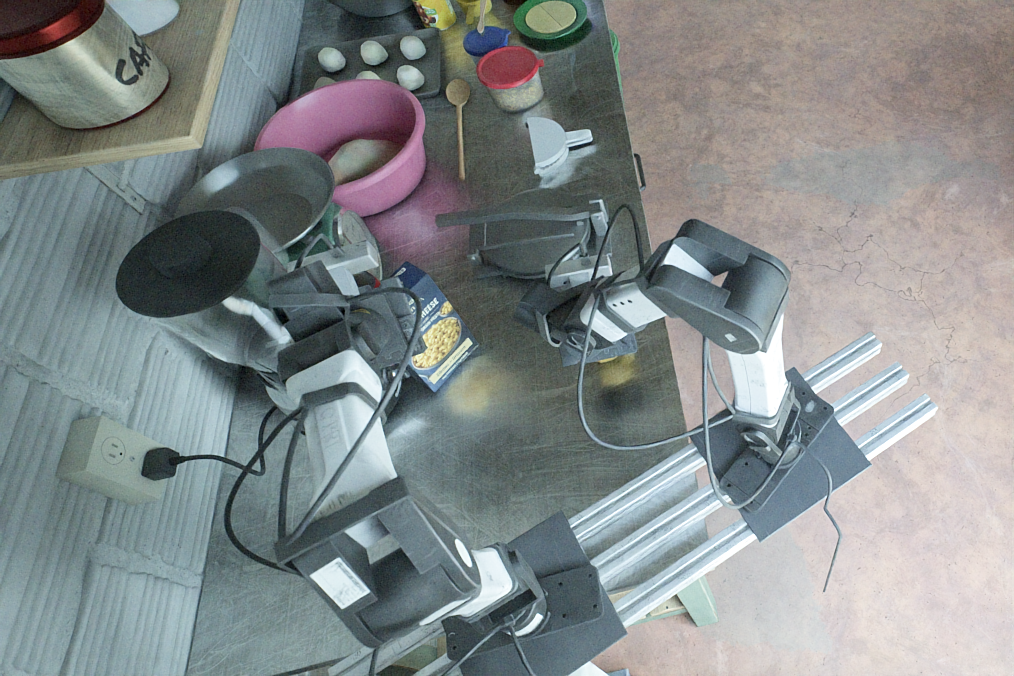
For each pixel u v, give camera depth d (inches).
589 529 38.66
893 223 94.22
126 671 32.85
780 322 30.07
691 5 119.76
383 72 60.57
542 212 48.06
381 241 50.84
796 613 68.59
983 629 67.65
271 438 24.31
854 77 109.75
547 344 46.20
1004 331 85.27
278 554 19.97
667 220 94.71
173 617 36.02
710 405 80.41
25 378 30.89
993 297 87.88
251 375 45.12
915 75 109.92
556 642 35.38
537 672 34.66
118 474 32.98
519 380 44.82
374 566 22.36
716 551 37.96
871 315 86.63
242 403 44.08
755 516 38.72
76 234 35.14
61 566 30.72
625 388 44.48
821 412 41.55
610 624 35.82
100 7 30.06
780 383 33.52
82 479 31.90
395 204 52.38
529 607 33.76
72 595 30.93
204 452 40.68
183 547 37.62
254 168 42.86
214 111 48.52
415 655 54.36
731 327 26.86
